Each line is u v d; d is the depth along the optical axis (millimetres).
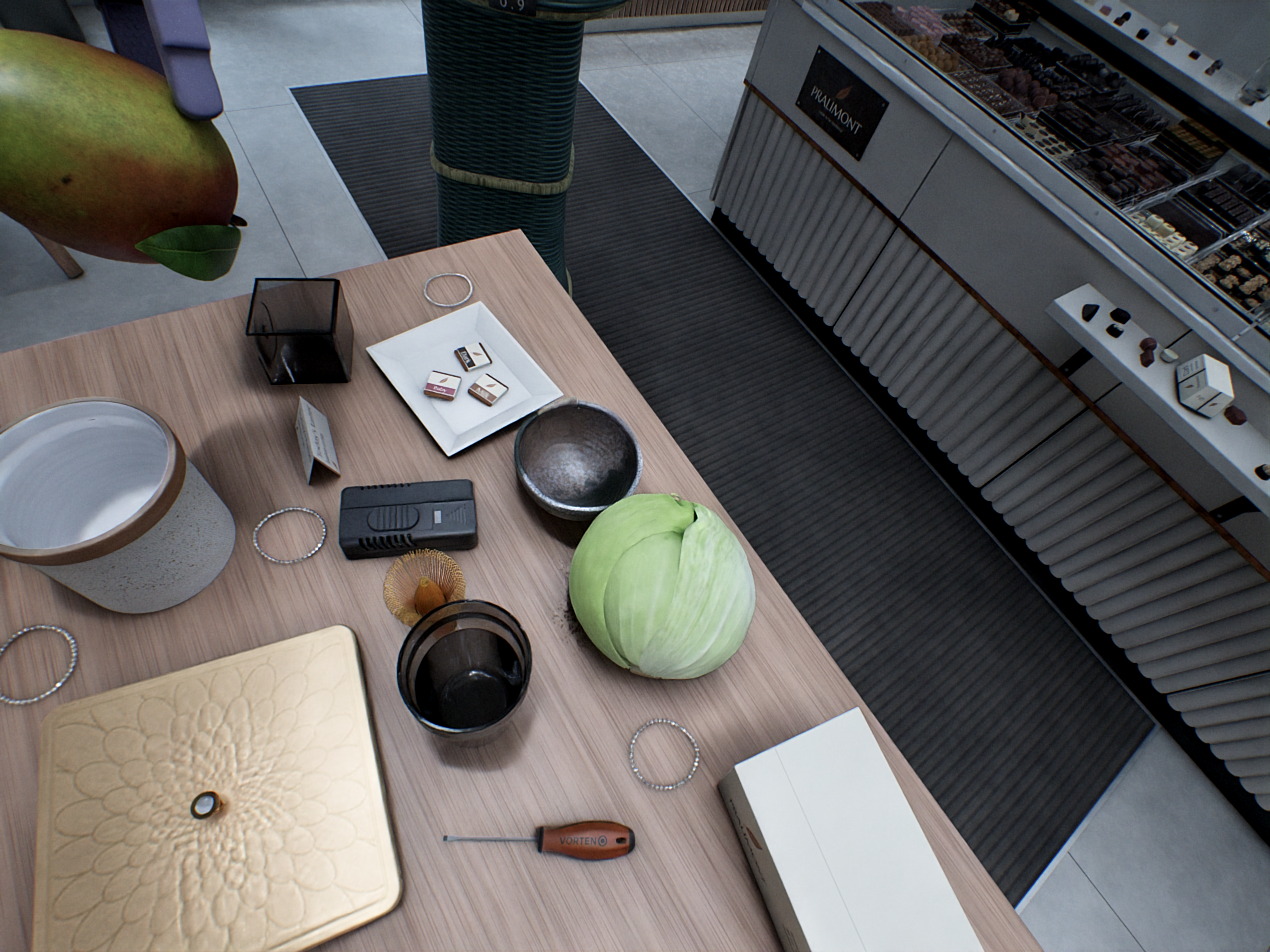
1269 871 1408
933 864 437
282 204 1855
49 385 572
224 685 438
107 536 393
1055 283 1331
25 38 252
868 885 421
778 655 588
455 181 1165
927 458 1864
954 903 426
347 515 536
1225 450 1074
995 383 1544
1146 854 1369
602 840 454
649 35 2967
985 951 491
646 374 1804
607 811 488
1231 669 1323
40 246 1591
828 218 1770
